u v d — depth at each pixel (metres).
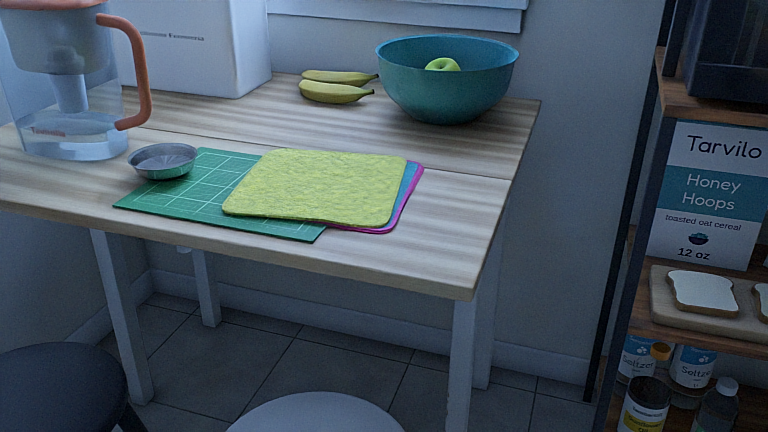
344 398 0.992
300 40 1.472
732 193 1.160
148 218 0.867
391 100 1.302
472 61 1.289
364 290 1.748
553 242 1.505
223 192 0.928
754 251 1.285
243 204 0.879
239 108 1.251
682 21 0.970
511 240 1.537
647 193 0.963
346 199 0.896
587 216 1.449
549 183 1.442
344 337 1.816
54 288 1.609
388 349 1.773
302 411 0.969
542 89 1.351
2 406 0.975
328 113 1.231
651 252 1.260
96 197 0.919
